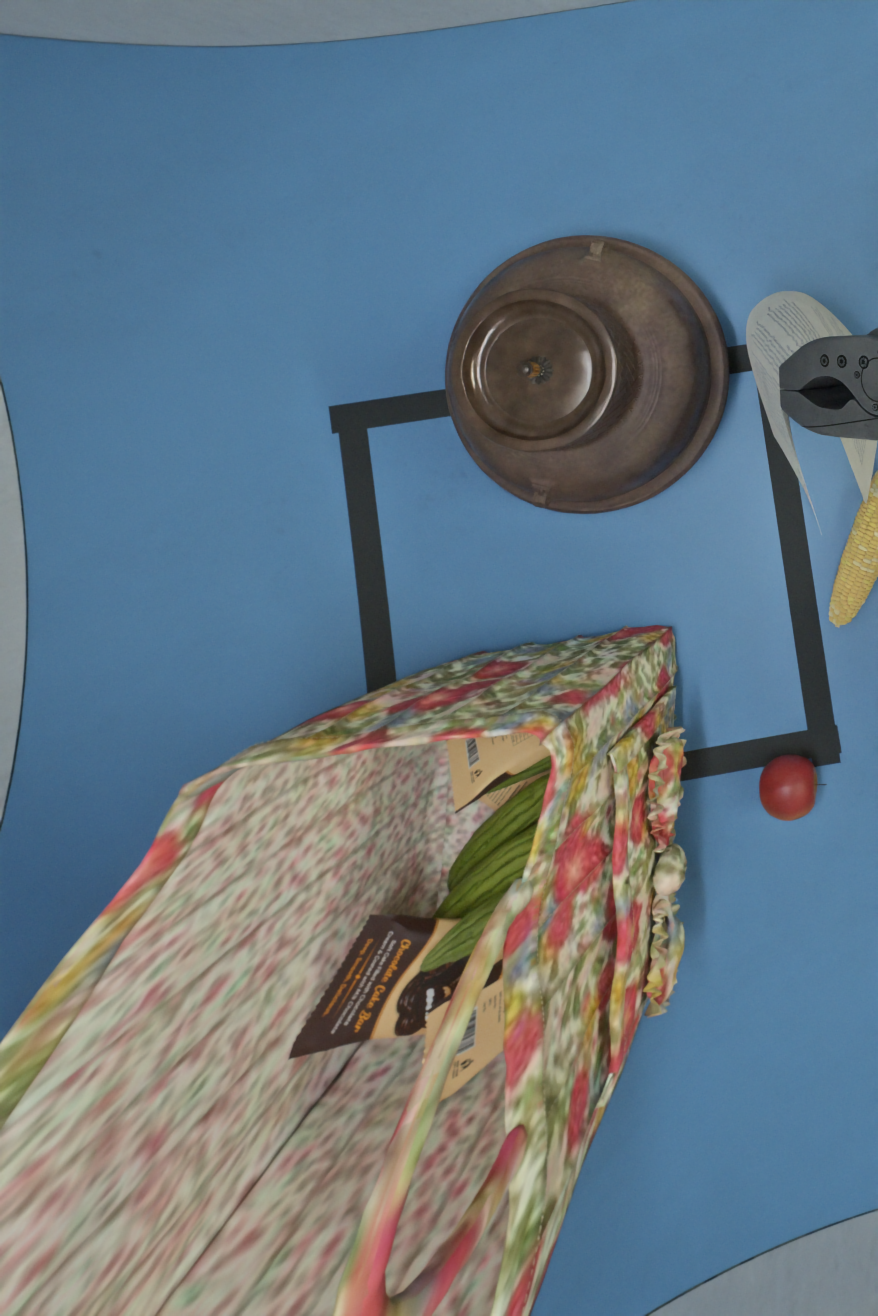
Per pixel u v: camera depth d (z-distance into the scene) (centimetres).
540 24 89.8
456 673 77.6
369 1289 47.6
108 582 87.5
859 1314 81.1
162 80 89.3
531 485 77.3
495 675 74.6
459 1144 73.0
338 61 89.5
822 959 86.5
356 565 87.6
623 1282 85.7
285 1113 75.6
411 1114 49.2
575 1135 64.4
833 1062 86.2
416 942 75.6
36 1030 59.2
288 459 88.0
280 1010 72.6
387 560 87.7
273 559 87.6
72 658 87.3
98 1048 62.7
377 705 67.6
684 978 86.4
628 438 76.3
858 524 84.5
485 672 75.6
